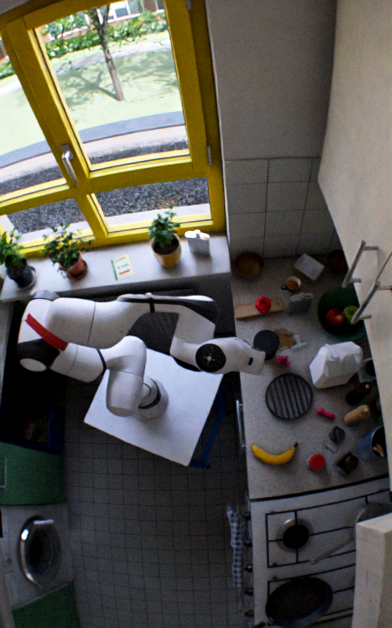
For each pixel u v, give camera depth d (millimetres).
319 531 986
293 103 830
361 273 731
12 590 1010
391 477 564
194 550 1716
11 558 1137
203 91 882
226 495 1867
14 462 1411
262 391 1256
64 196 1232
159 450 1255
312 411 1195
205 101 916
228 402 2137
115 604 1542
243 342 915
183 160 1117
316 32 605
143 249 1501
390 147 481
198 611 1494
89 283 1455
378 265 632
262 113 869
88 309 773
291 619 785
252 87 788
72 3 541
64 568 1572
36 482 1561
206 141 1035
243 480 1899
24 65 688
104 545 1766
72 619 1343
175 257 1365
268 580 896
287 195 1170
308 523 1006
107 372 1424
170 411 1323
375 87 458
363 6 355
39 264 1545
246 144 976
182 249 1476
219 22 603
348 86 566
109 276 1458
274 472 1112
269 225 1319
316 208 1228
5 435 1975
